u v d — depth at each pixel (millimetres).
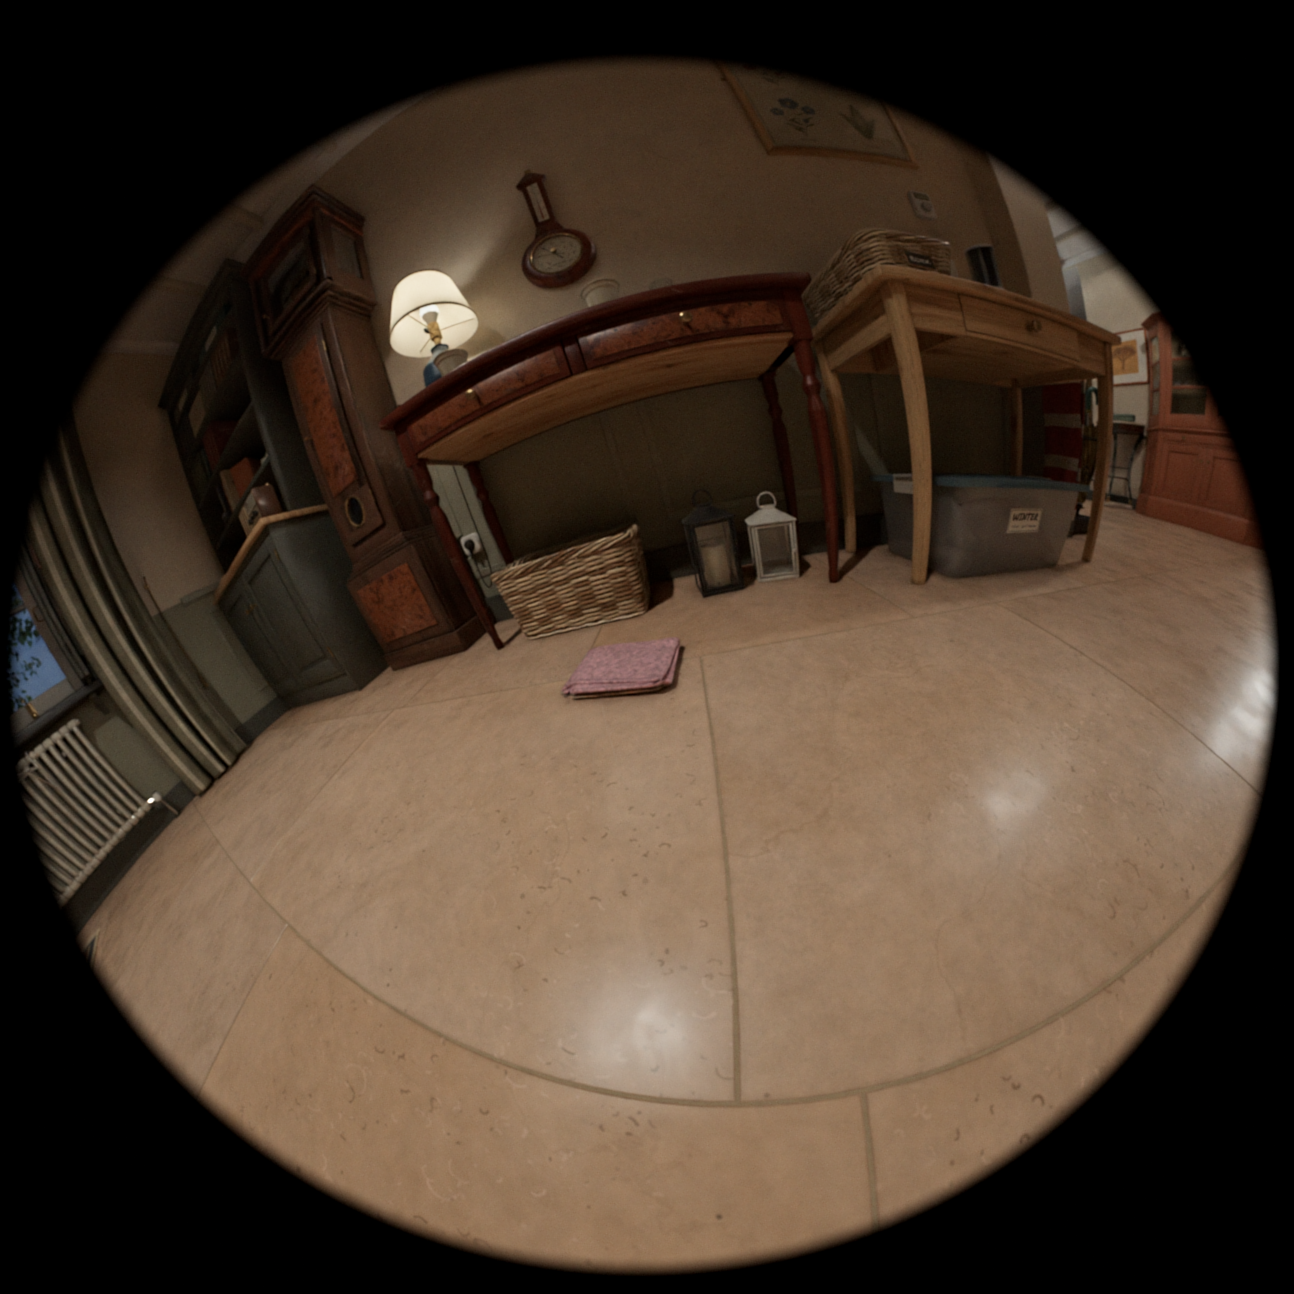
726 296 375
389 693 899
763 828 270
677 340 446
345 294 362
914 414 399
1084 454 445
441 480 941
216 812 470
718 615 727
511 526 1042
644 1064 112
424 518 948
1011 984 66
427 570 896
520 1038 132
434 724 623
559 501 986
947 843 182
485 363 467
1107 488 957
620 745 432
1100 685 191
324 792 477
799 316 378
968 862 158
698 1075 99
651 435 842
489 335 643
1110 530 556
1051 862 112
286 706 1250
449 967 188
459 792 415
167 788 483
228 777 689
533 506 998
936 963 110
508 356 472
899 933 143
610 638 771
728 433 821
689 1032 129
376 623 1002
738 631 633
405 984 166
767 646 555
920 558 568
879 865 197
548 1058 118
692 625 715
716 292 370
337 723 811
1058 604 356
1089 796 123
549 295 569
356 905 245
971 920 121
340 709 930
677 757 386
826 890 198
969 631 405
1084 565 424
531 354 469
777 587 792
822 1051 93
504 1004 159
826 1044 96
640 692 535
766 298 363
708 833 283
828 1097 64
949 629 430
